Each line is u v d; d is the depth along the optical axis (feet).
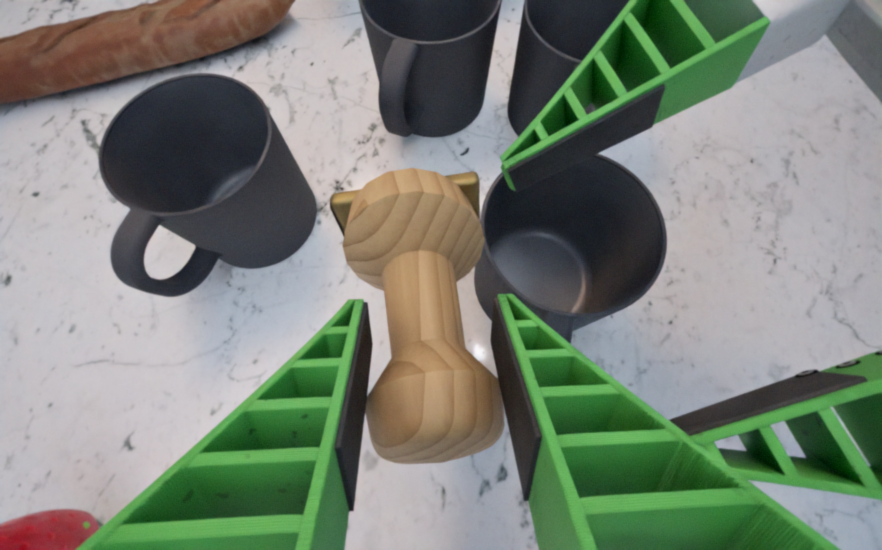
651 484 0.243
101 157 0.637
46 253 0.887
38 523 0.570
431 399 0.290
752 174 0.945
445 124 0.935
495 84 1.037
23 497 0.729
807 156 0.960
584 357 0.278
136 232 0.595
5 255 0.886
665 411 0.772
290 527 0.181
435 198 0.378
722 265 0.870
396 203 0.373
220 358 0.809
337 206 0.429
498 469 0.740
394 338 0.364
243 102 0.732
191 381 0.795
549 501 0.216
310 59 1.068
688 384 0.788
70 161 0.966
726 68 0.342
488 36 0.766
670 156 0.962
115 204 0.927
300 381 0.278
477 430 0.299
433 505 0.721
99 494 0.730
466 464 0.743
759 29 0.307
